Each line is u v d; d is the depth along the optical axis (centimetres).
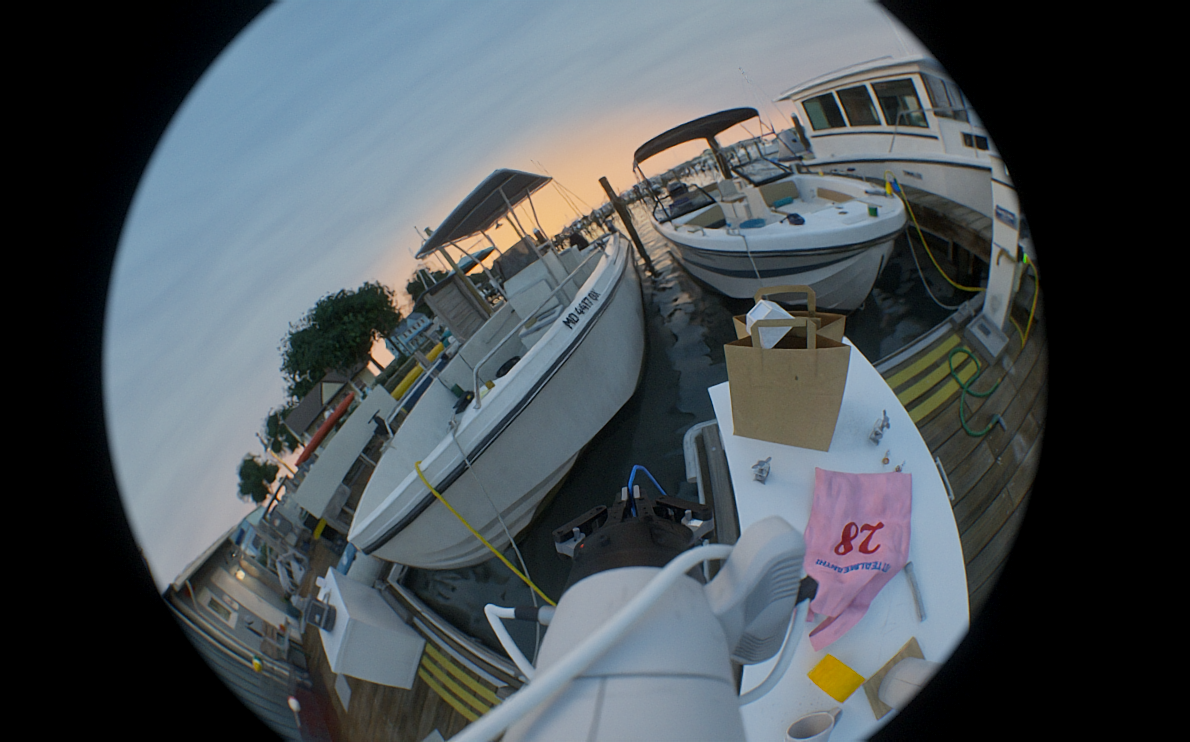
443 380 258.4
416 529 85.4
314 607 46.4
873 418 30.7
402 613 100.4
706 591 6.5
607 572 7.9
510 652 6.6
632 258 356.1
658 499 18.7
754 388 44.5
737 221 335.4
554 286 296.8
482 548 124.2
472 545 113.8
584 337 139.9
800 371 34.5
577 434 154.7
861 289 89.6
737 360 44.6
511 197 295.2
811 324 28.8
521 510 142.1
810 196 174.0
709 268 226.0
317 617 42.7
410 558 89.4
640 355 230.9
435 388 243.9
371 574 148.4
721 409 64.0
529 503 147.4
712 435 111.5
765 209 228.1
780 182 196.0
